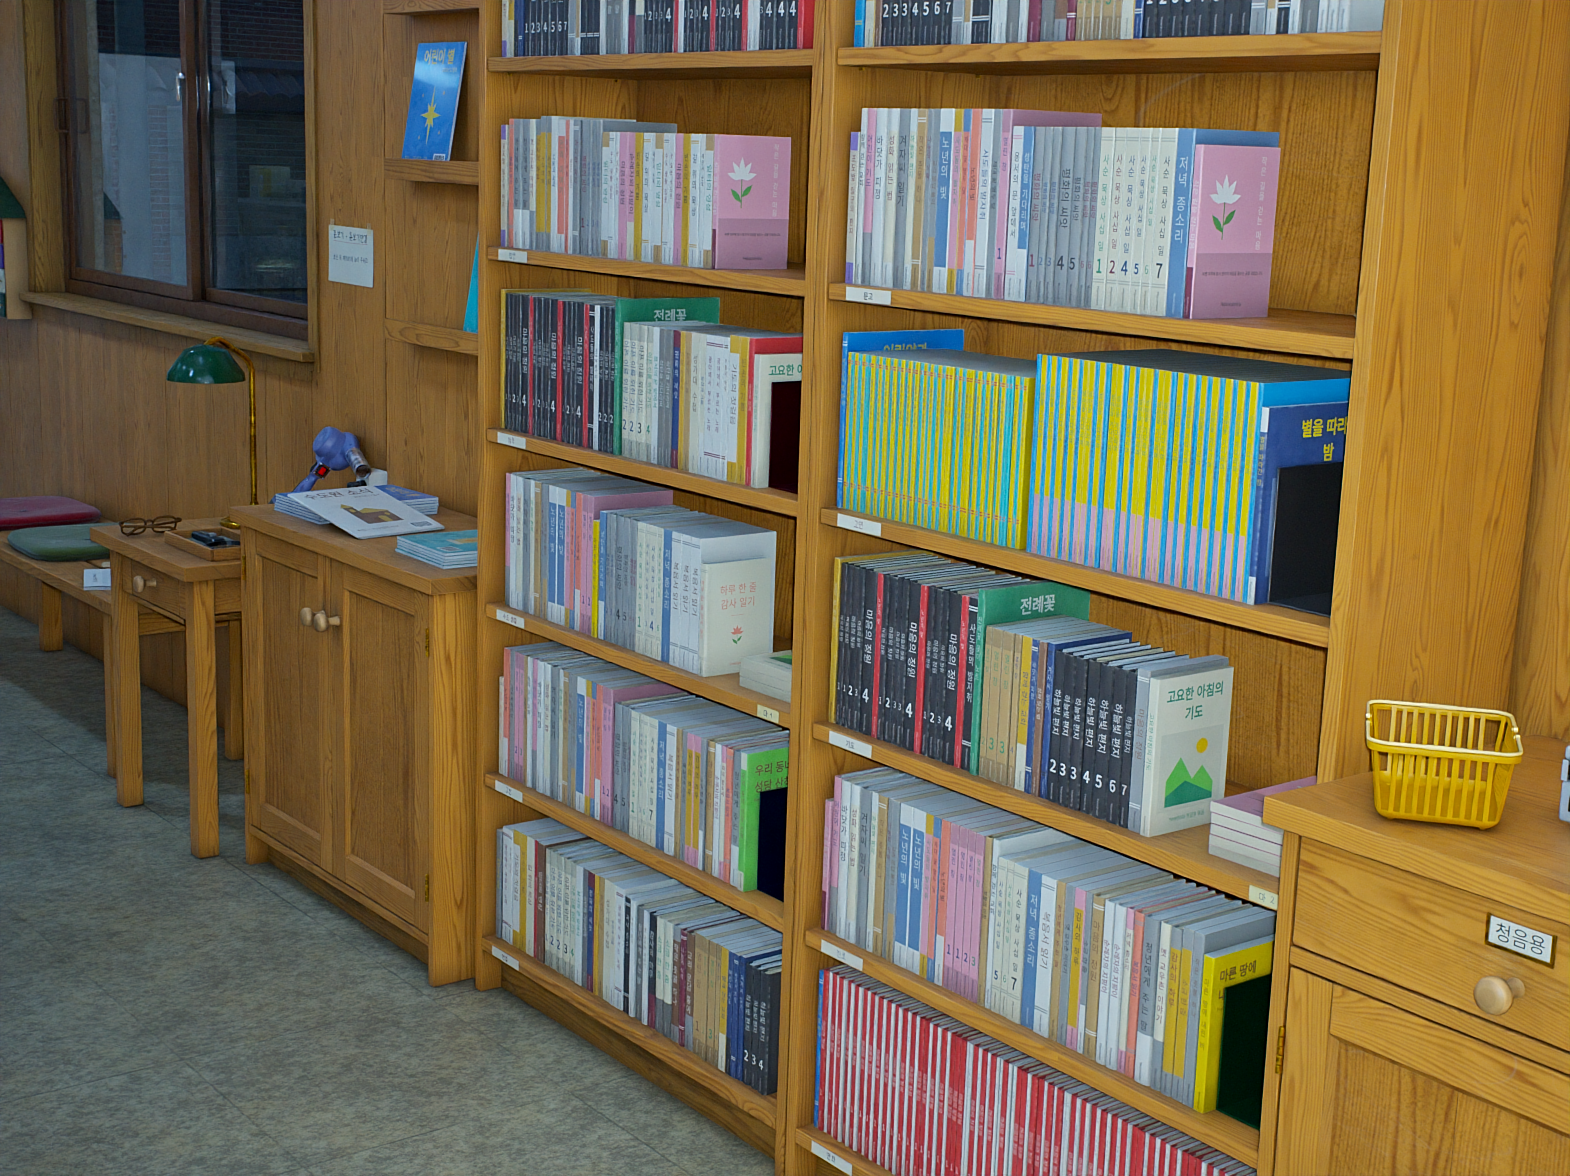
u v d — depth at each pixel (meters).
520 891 3.684
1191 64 2.444
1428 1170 2.028
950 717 2.747
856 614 2.880
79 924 4.038
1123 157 2.421
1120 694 2.504
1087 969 2.593
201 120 5.450
